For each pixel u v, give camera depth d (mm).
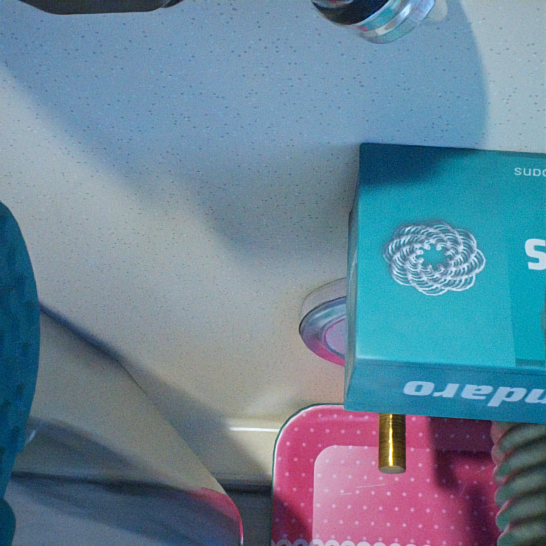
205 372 454
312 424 481
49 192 308
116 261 351
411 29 189
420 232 252
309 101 254
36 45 241
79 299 386
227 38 233
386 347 233
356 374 242
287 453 477
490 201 257
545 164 264
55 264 357
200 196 304
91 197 309
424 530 471
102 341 427
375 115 258
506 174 262
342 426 482
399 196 258
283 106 257
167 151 281
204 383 469
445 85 244
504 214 254
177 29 232
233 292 369
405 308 240
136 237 333
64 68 249
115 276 363
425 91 247
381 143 270
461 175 262
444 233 251
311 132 267
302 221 314
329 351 385
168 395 490
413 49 232
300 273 349
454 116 256
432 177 262
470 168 263
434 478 477
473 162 265
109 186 302
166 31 233
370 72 241
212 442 518
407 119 258
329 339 376
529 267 245
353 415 478
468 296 241
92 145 281
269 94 253
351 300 262
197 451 516
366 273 245
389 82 244
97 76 251
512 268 245
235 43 235
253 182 294
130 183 300
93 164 291
